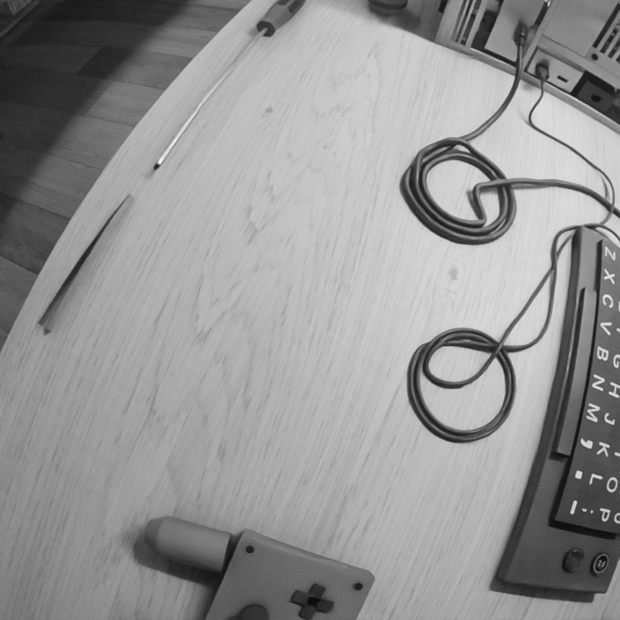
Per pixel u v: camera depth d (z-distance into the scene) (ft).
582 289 0.949
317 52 1.242
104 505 0.788
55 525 0.759
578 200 1.111
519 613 0.738
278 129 1.117
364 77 1.209
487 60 1.273
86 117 4.138
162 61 4.463
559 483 0.803
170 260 0.976
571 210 1.096
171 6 4.924
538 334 0.964
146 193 1.033
